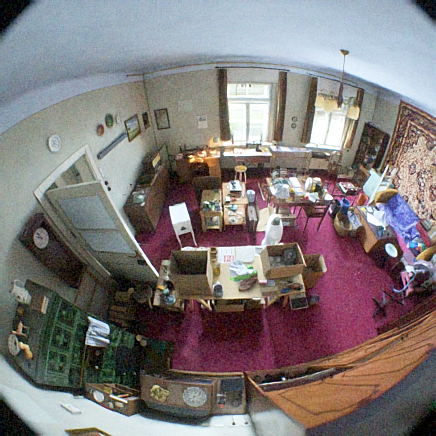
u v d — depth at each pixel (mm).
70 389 569
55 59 488
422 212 2279
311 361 1538
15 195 807
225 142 4508
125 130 2832
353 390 266
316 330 1976
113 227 1587
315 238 3200
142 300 2090
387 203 3136
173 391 871
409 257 2049
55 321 728
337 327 1937
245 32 1104
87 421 265
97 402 591
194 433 537
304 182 3210
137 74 2778
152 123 4040
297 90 3420
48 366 457
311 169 4785
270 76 3155
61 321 790
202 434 532
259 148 4486
